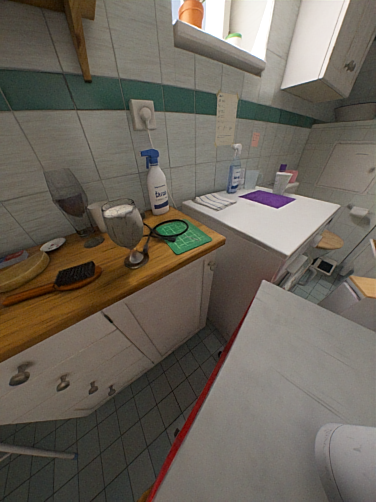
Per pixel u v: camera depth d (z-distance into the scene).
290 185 1.086
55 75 0.299
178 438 0.453
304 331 0.237
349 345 0.212
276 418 0.158
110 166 0.471
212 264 0.470
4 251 0.407
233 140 0.717
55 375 0.329
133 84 0.390
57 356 0.301
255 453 0.138
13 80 0.268
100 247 0.415
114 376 0.529
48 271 0.340
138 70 0.379
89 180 0.456
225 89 0.552
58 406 0.409
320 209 0.548
